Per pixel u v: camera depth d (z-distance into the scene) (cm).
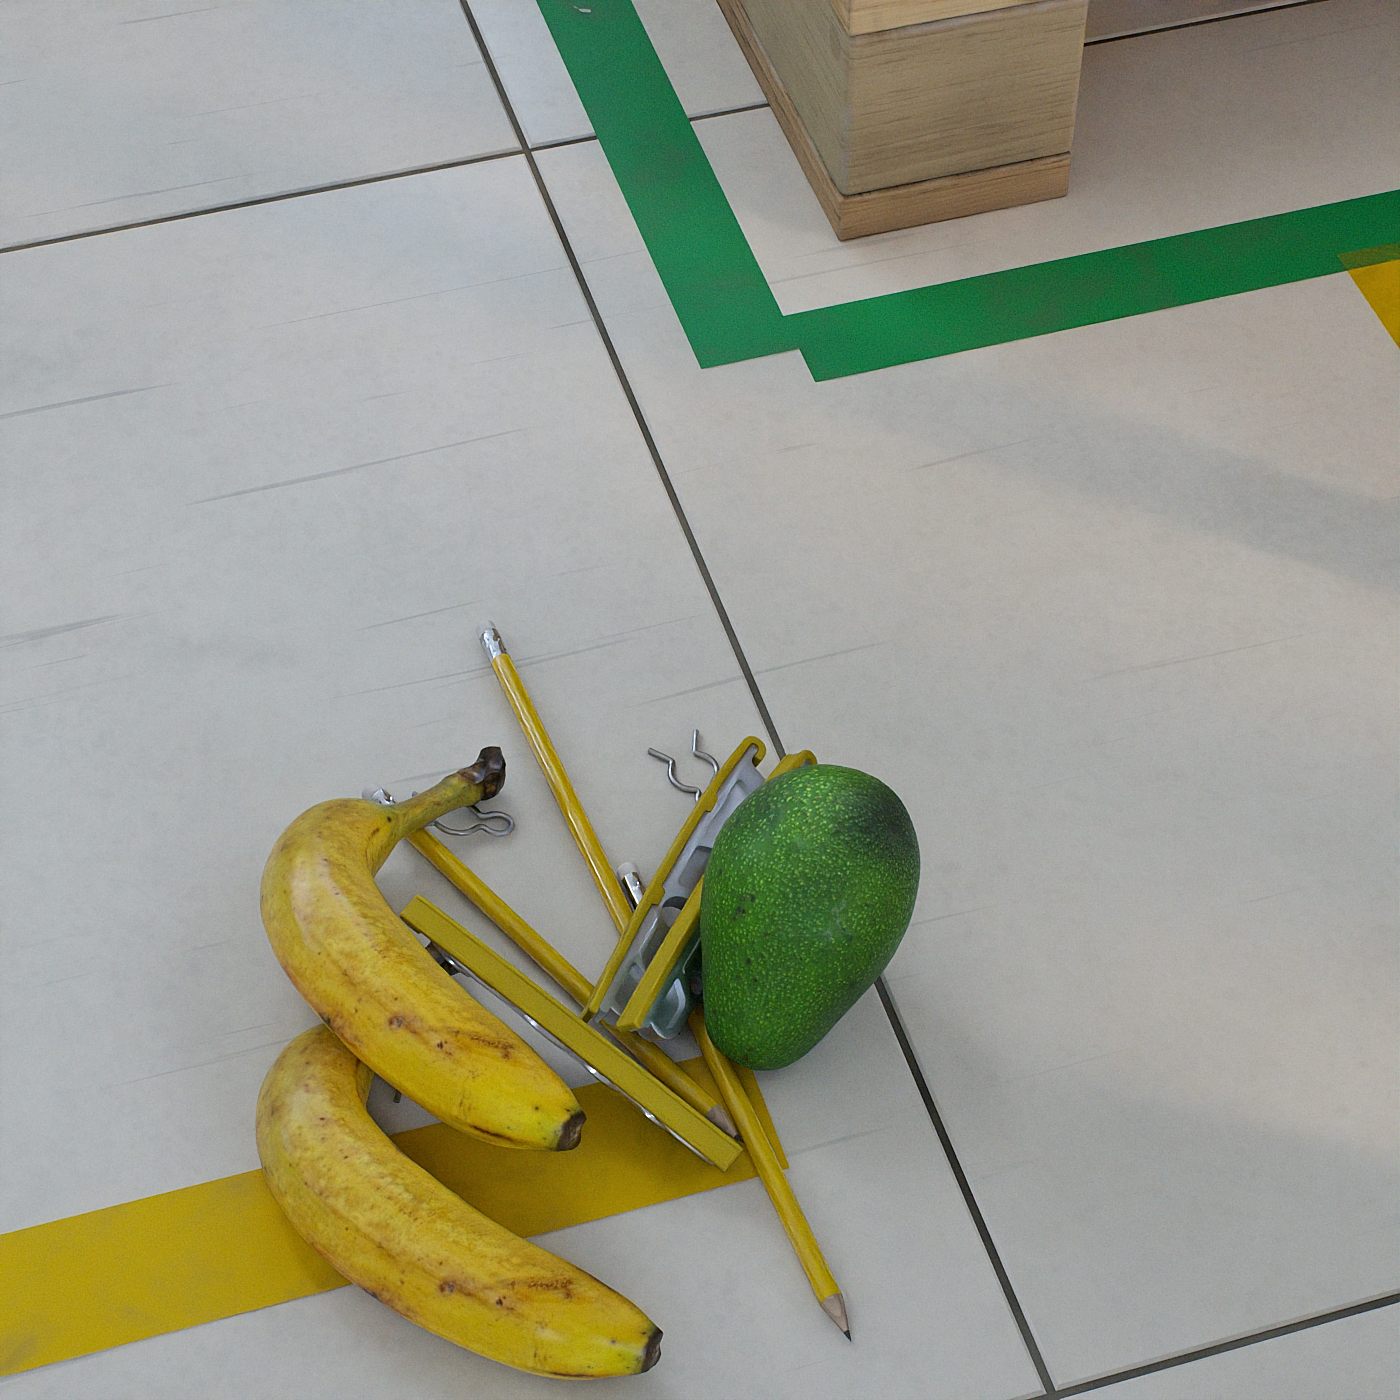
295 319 119.7
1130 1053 97.1
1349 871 102.0
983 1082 96.3
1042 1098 96.0
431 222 123.5
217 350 118.5
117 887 101.2
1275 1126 95.3
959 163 121.6
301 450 114.9
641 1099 93.2
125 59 130.4
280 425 115.7
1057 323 119.7
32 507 112.8
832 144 120.4
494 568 110.9
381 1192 89.3
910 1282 91.6
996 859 102.2
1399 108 128.8
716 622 109.2
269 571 110.7
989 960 99.5
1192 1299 91.3
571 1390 89.2
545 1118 90.5
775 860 92.7
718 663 107.9
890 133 119.3
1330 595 110.3
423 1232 88.5
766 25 126.0
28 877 101.5
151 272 121.4
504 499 113.2
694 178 125.4
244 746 105.3
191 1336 90.3
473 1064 90.7
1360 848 102.6
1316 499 113.5
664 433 115.6
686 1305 91.1
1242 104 128.9
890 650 108.4
